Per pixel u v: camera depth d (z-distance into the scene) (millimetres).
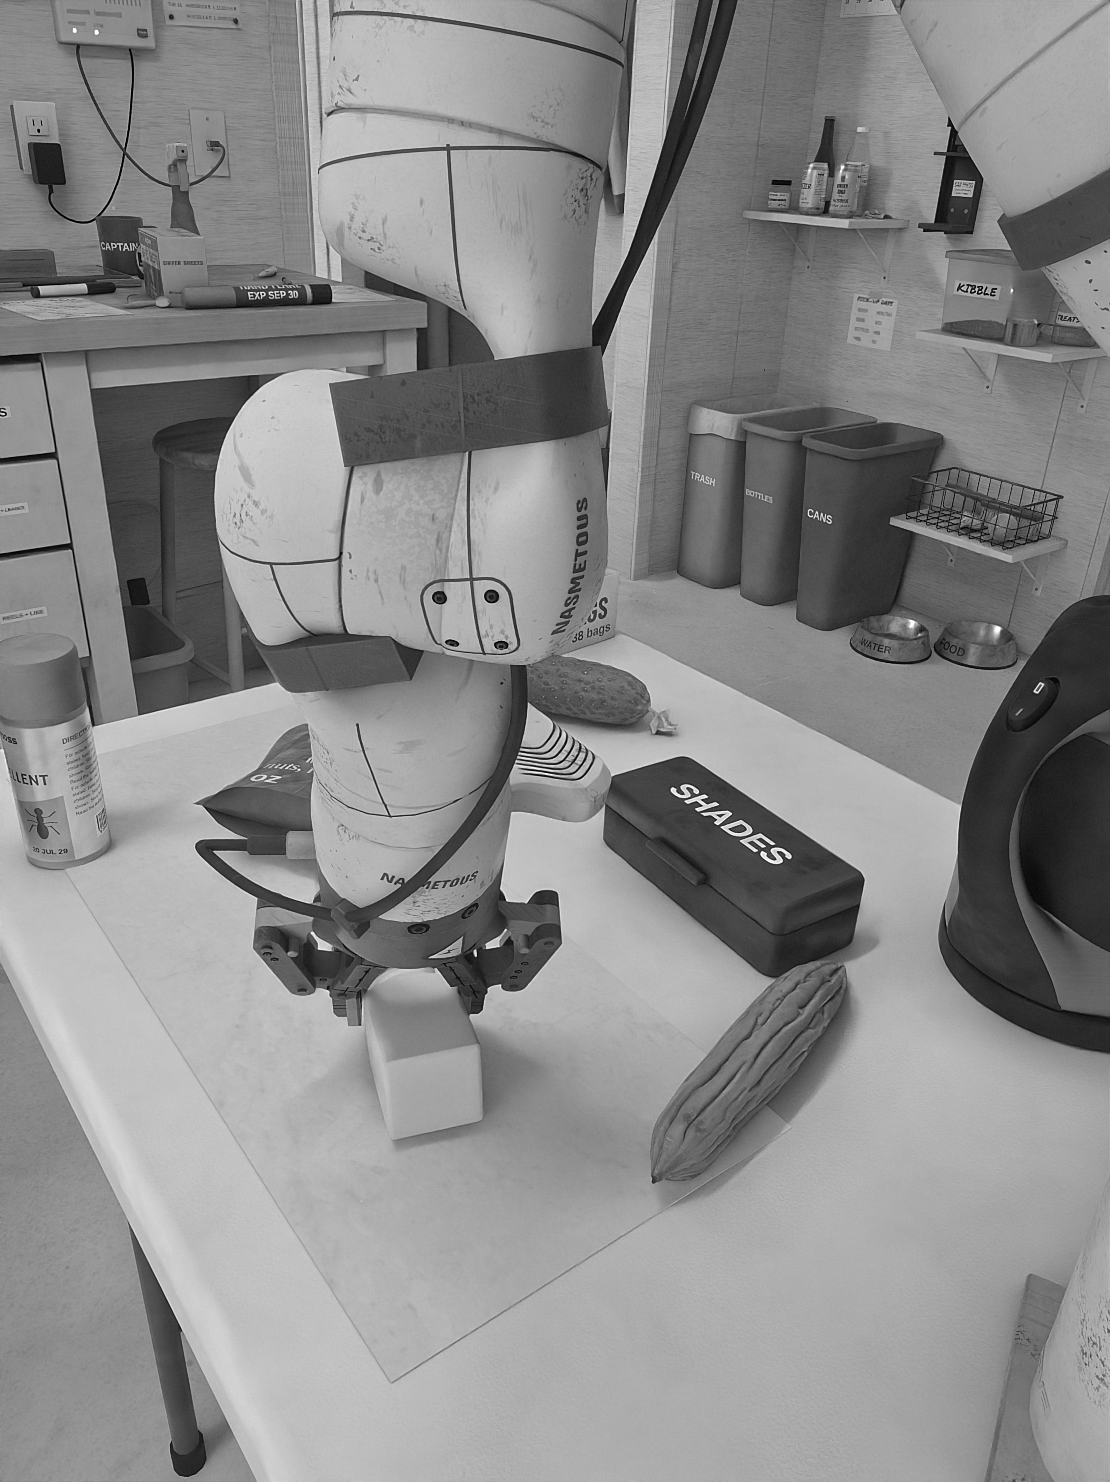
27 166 2028
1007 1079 583
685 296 3099
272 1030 594
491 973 544
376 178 258
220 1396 446
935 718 2644
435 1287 466
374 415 272
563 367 270
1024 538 2807
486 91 249
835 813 810
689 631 3059
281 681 322
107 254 2098
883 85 2921
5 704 663
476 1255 480
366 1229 489
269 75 2252
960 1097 571
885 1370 442
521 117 253
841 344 3227
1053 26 232
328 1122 541
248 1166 517
